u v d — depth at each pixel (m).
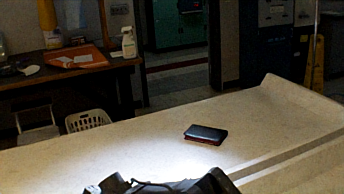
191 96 4.067
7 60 2.881
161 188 0.603
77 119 3.210
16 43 3.075
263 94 1.888
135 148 1.440
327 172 1.156
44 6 2.424
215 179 0.557
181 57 5.715
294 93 1.764
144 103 3.843
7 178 1.267
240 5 3.775
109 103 2.641
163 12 5.770
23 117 3.368
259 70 3.748
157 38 5.910
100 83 3.410
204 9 6.037
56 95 3.426
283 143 1.379
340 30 3.968
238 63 4.147
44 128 3.061
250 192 1.037
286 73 3.925
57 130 2.923
